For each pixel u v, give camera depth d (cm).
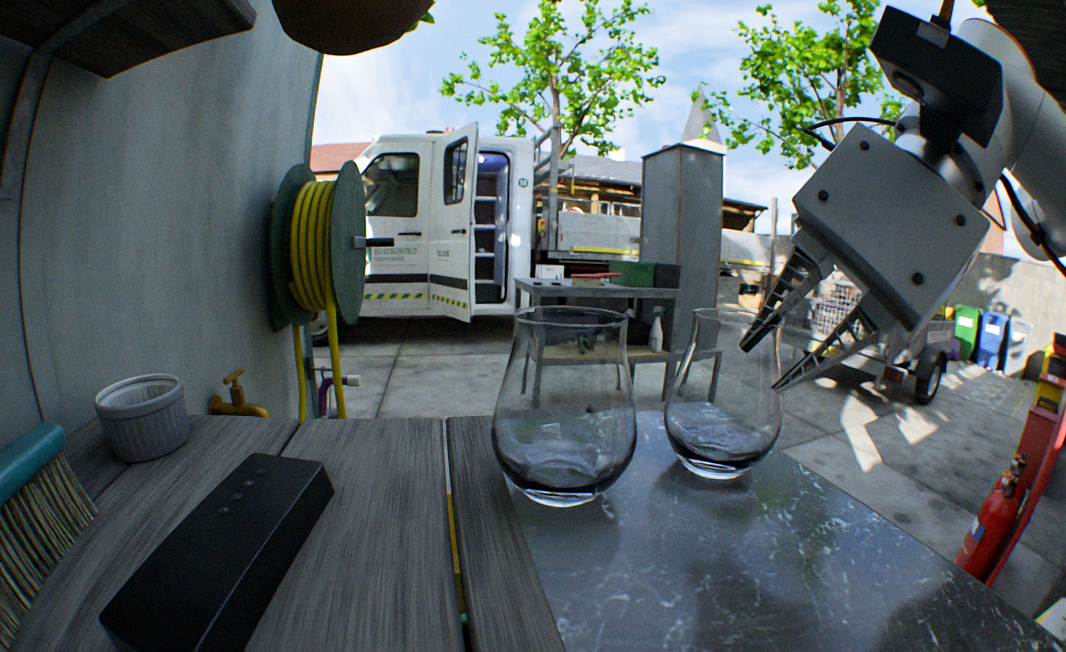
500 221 381.9
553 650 12.0
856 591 12.0
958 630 6.4
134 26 12.5
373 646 11.2
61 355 18.4
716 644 11.4
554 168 379.5
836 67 605.9
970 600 7.5
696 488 23.3
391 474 24.0
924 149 12.9
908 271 13.9
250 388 67.3
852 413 232.0
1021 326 255.8
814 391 282.4
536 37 858.0
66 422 18.0
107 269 26.0
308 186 73.9
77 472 13.7
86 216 21.0
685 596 14.4
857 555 14.4
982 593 7.3
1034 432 88.3
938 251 12.6
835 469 163.0
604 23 986.0
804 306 336.6
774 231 460.8
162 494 16.1
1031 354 254.7
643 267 223.7
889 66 10.3
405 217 360.1
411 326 490.6
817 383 302.7
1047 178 6.9
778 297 21.6
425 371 316.4
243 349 65.0
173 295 41.0
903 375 203.5
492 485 23.8
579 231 399.6
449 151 333.6
